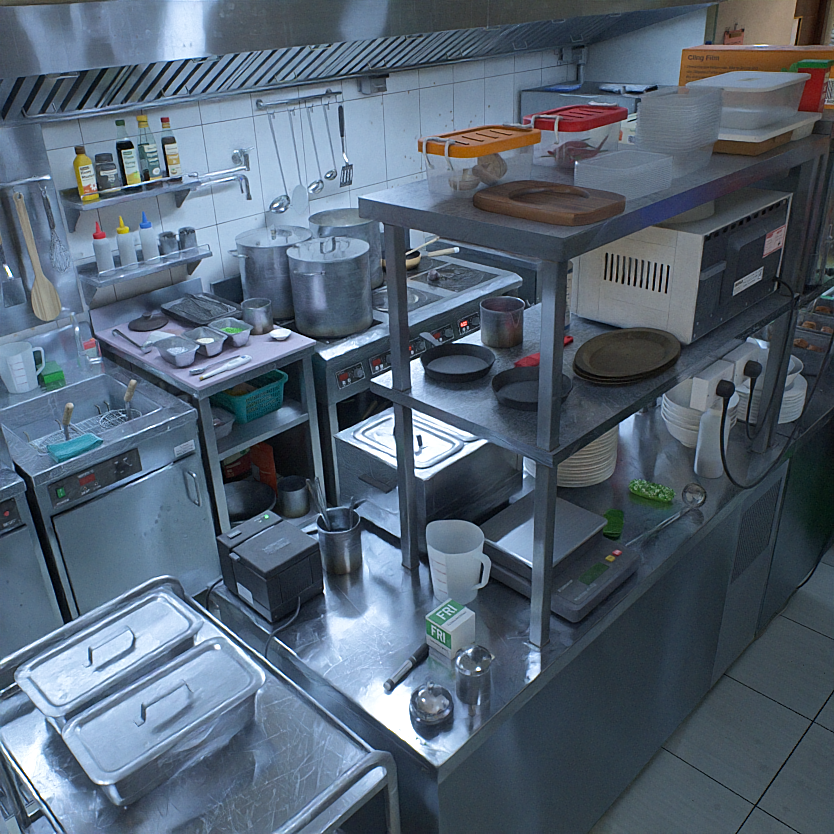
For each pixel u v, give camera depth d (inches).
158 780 54.23
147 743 53.44
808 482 102.53
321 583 72.99
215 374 109.77
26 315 118.46
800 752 95.84
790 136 73.24
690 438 90.35
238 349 117.06
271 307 133.52
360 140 152.69
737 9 172.49
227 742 57.90
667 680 86.57
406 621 69.75
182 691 57.28
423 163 166.02
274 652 69.97
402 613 70.66
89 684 58.26
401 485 71.90
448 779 58.56
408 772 60.14
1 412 109.52
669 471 88.71
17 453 98.69
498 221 54.43
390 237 61.66
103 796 54.44
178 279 134.35
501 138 60.21
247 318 120.50
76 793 54.74
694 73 89.30
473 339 76.39
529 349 73.77
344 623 69.87
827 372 108.32
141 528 106.80
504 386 66.89
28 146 111.83
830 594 119.49
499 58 172.63
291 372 129.78
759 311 79.38
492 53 164.50
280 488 132.03
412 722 60.22
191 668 59.19
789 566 108.17
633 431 96.76
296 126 141.74
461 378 67.70
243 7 90.00
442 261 158.48
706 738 98.16
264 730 58.69
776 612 116.70
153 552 109.31
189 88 119.07
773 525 97.27
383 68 145.98
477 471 78.60
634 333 72.88
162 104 120.26
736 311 77.16
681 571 79.73
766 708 101.71
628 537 78.71
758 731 98.72
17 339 118.69
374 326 130.04
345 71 139.42
